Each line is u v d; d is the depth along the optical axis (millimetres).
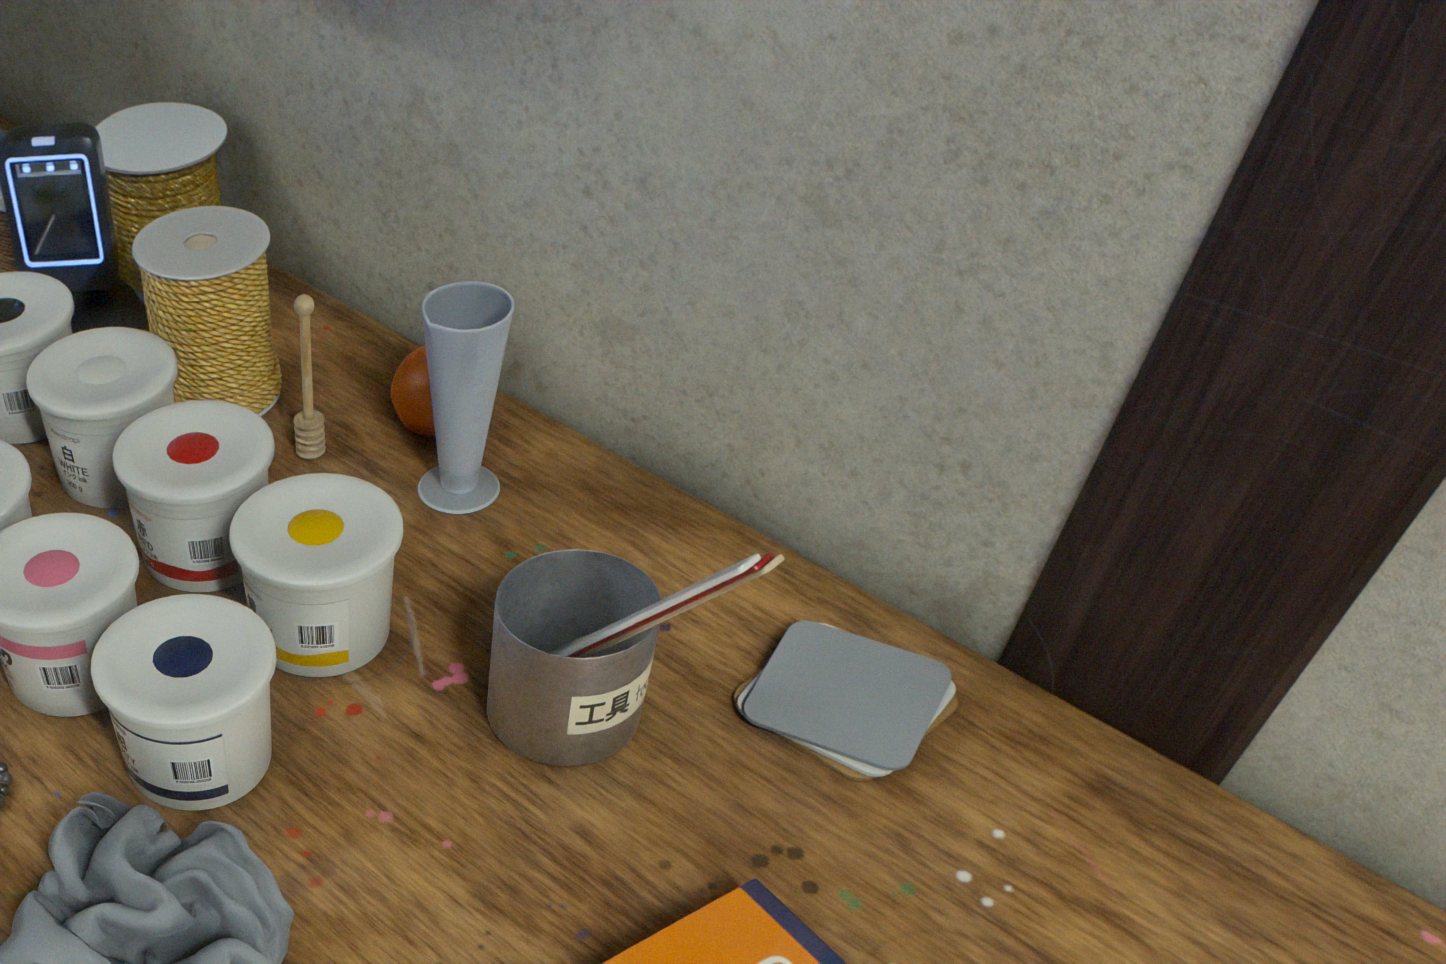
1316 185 535
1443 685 604
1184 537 650
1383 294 538
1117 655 710
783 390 784
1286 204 546
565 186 823
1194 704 693
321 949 690
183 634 723
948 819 706
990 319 669
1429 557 581
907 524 770
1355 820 668
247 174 1051
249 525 769
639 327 839
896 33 629
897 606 807
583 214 824
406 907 701
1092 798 706
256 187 1051
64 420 860
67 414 850
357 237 994
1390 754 638
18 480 811
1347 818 670
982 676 762
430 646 811
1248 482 614
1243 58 535
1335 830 678
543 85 795
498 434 925
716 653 789
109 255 977
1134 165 584
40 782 773
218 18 978
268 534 765
